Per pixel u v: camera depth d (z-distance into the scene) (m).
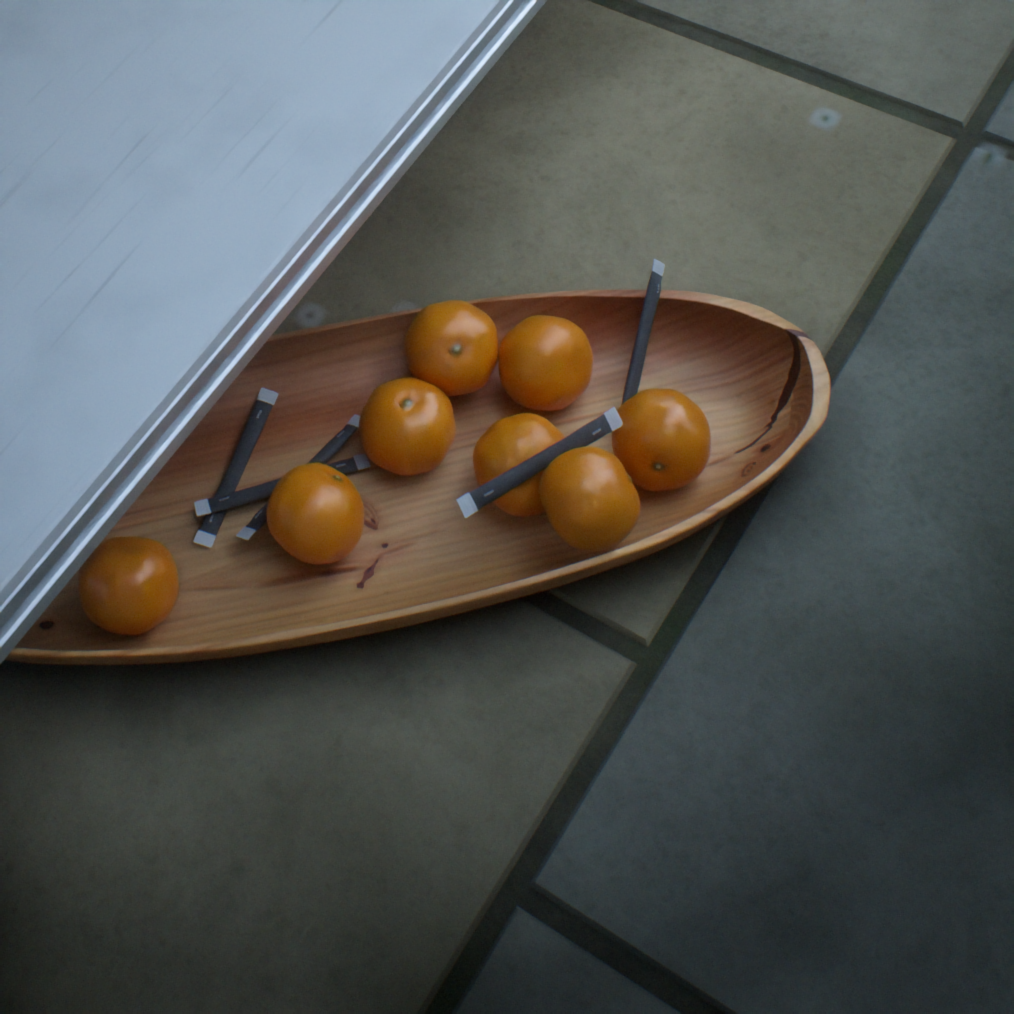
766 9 1.349
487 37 1.070
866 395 1.120
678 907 0.933
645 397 1.063
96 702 1.049
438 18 1.060
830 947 0.911
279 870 0.972
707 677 1.012
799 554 1.055
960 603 1.022
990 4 1.324
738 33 1.337
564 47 1.350
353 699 1.030
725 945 0.918
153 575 1.032
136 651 1.021
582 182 1.261
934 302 1.158
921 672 0.999
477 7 1.062
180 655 1.020
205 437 1.149
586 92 1.317
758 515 1.075
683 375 1.134
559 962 0.922
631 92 1.311
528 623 1.048
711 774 0.976
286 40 1.064
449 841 0.970
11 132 1.043
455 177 1.279
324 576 1.073
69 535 0.880
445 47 1.044
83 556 0.898
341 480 1.064
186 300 0.945
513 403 1.137
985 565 1.036
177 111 1.037
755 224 1.218
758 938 0.918
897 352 1.137
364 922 0.948
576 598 1.054
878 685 0.997
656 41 1.342
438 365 1.100
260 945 0.947
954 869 0.928
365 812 0.986
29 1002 0.943
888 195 1.220
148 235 0.978
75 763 1.026
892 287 1.170
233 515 1.109
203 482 1.128
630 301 1.142
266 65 1.053
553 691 1.019
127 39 1.082
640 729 0.998
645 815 0.966
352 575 1.072
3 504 0.877
